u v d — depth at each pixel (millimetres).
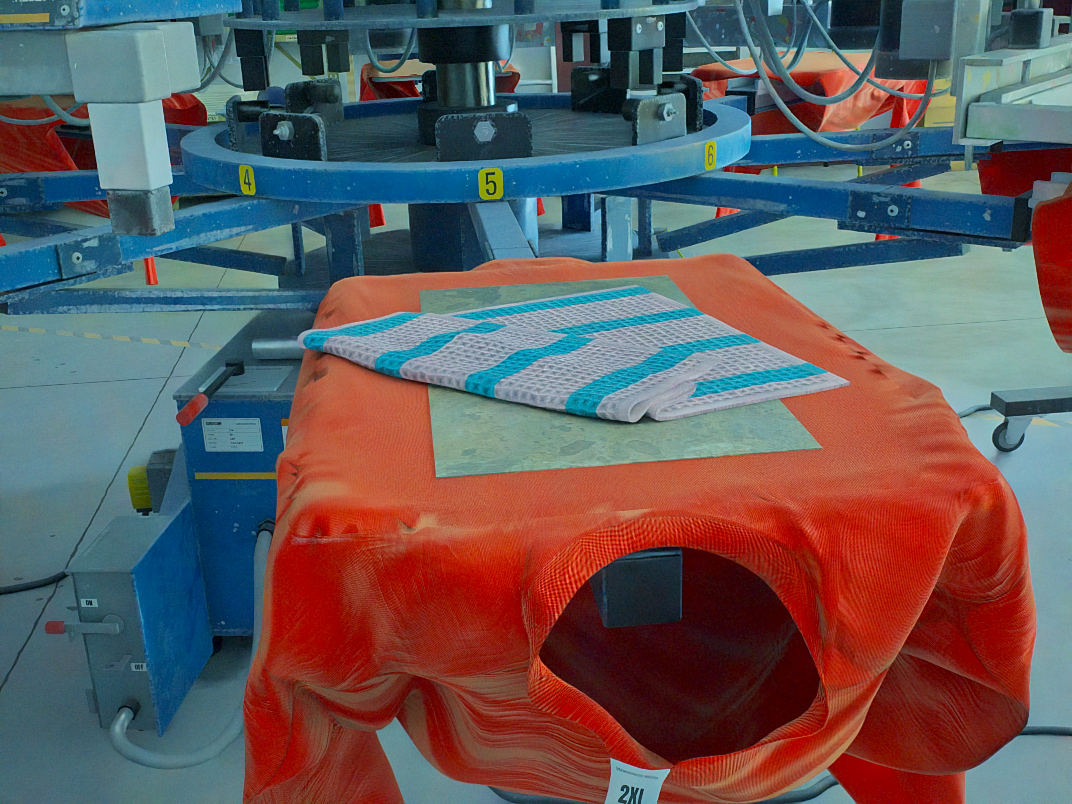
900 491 669
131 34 830
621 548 633
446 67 2185
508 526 644
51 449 3208
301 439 775
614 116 2518
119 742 1798
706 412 789
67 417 3437
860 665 653
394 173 1776
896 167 2395
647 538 639
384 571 626
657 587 726
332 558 639
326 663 650
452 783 1842
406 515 656
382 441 763
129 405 3515
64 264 1635
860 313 4149
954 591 721
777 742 662
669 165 1889
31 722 2032
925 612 744
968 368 3570
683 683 1006
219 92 6141
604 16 1861
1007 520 687
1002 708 762
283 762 660
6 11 846
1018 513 693
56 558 2603
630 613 730
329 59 2476
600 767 712
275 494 2033
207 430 2000
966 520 680
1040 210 1469
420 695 769
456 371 848
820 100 1957
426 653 630
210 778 1874
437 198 1783
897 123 3357
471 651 620
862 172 6773
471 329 970
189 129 2766
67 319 4425
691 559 1152
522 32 3214
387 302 1077
